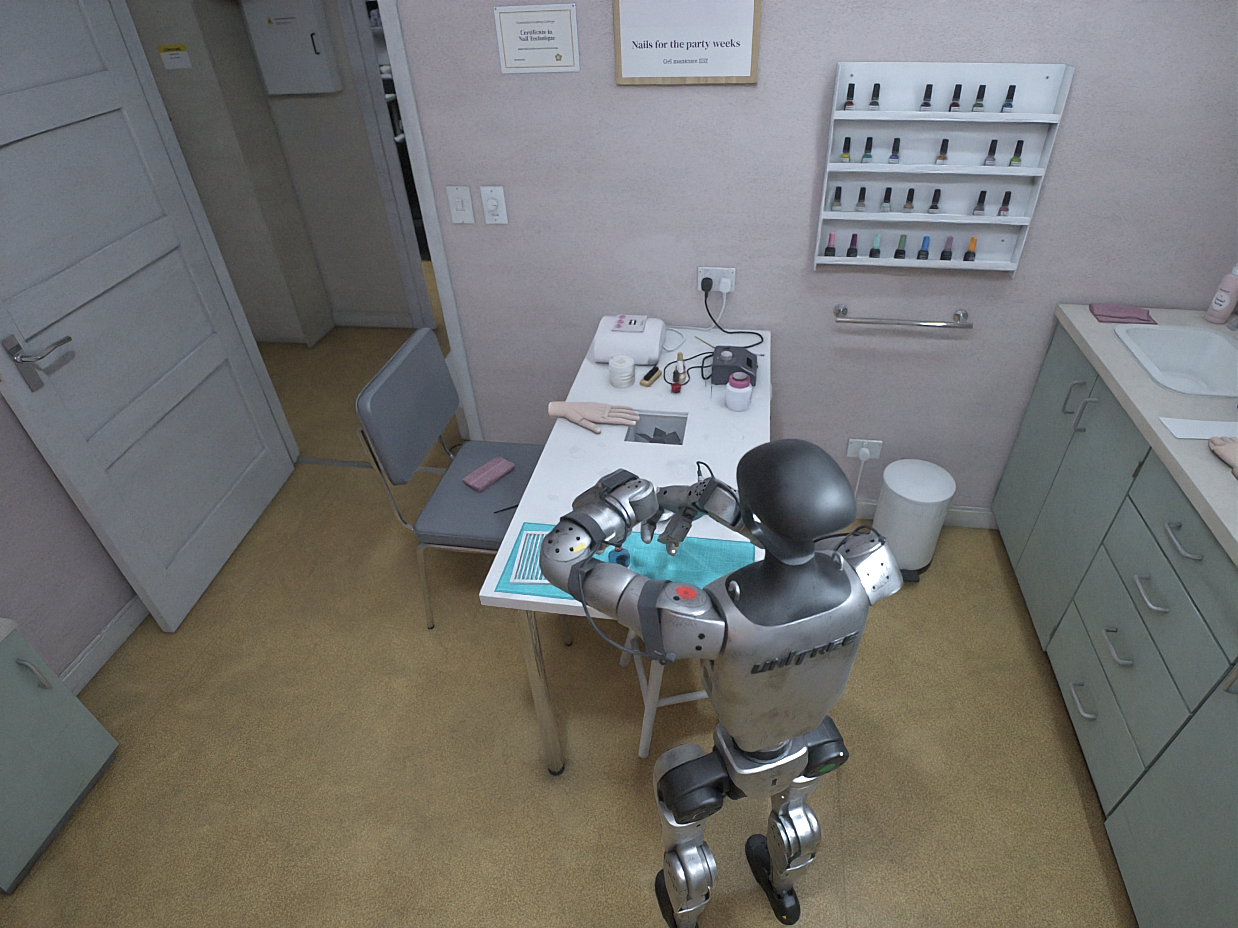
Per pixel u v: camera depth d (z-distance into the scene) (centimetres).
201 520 239.2
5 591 184.0
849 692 199.3
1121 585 158.2
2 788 152.6
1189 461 137.4
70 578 203.7
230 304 254.4
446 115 195.6
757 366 197.6
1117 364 169.3
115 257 197.6
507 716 197.2
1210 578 127.7
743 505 79.4
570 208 206.5
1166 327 182.7
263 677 210.3
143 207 209.1
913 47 167.1
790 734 98.1
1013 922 149.7
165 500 221.9
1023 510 217.3
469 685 206.0
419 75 190.1
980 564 237.6
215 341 242.7
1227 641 121.6
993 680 200.3
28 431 174.7
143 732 195.6
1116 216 182.2
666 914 152.2
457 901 158.1
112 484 198.6
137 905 158.0
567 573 89.3
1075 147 174.0
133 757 189.2
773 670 84.2
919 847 163.8
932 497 214.3
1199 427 146.1
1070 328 188.9
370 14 624.8
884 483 224.0
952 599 225.6
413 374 193.5
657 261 212.2
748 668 83.0
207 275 237.4
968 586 229.8
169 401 221.1
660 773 112.2
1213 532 125.1
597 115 189.2
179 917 155.9
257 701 203.4
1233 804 116.0
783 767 104.8
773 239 202.1
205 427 240.5
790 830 131.5
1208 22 153.1
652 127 188.8
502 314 232.5
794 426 240.4
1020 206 184.6
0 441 180.3
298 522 268.3
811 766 112.2
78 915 156.1
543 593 134.0
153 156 210.5
